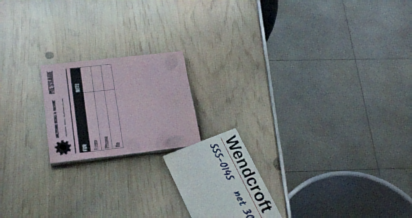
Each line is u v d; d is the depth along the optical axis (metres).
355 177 1.284
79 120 0.676
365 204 1.357
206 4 0.762
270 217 0.653
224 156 0.674
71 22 0.734
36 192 0.644
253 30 0.752
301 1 1.917
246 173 0.669
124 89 0.697
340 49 1.856
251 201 0.658
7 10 0.733
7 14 0.731
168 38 0.737
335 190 1.332
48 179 0.651
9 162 0.655
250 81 0.722
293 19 1.886
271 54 1.827
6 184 0.645
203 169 0.665
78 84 0.694
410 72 1.844
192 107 0.695
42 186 0.648
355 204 1.371
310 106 1.766
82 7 0.744
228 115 0.701
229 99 0.710
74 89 0.691
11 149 0.662
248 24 0.755
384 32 1.896
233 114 0.703
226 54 0.735
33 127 0.674
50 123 0.671
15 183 0.646
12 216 0.632
